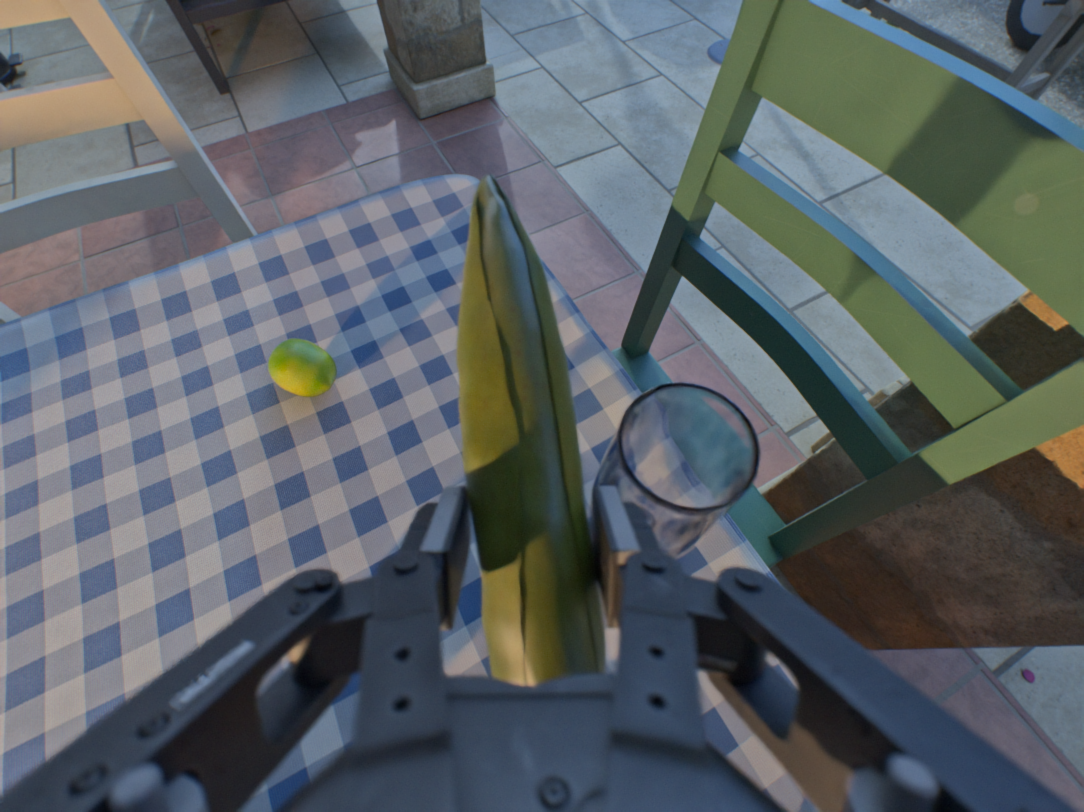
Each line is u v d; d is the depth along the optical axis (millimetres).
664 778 54
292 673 97
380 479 399
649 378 785
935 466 415
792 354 528
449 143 1817
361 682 69
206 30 2253
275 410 431
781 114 1874
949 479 409
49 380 450
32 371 454
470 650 338
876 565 703
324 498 392
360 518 384
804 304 1430
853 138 396
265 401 436
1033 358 416
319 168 1759
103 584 363
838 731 74
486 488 130
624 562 112
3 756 313
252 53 2146
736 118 468
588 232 1582
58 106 580
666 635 78
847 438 497
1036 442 344
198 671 76
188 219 1641
